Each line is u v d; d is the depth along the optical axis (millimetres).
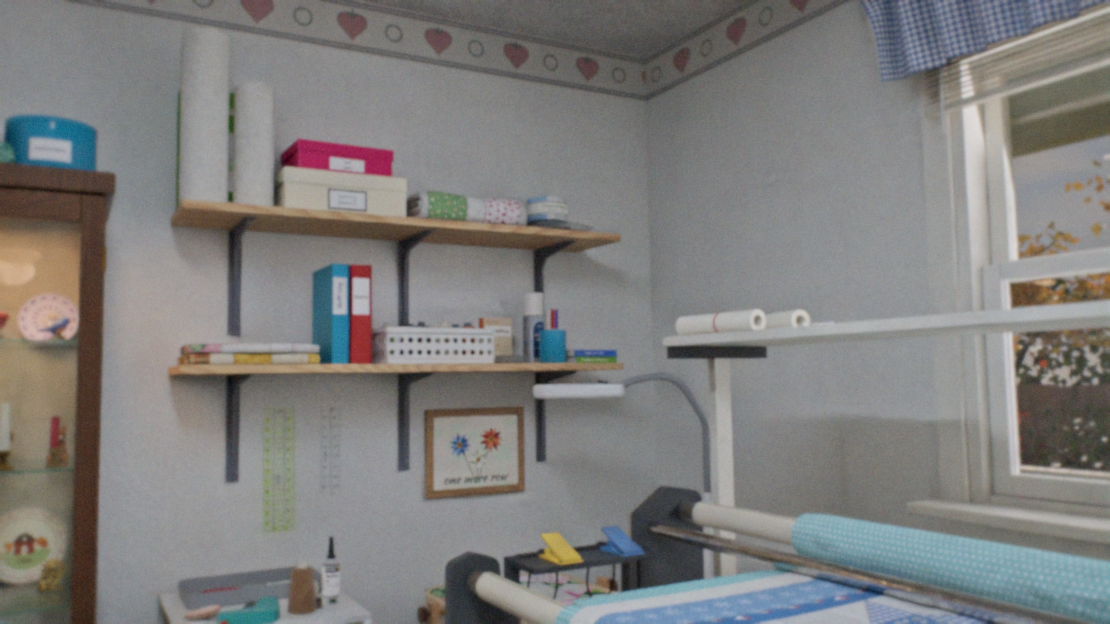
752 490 2355
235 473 2134
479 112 2539
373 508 2301
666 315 2712
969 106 1775
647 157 2822
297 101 2283
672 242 2694
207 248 2148
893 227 1973
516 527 2498
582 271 2670
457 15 2494
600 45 2735
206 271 2143
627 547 1589
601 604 1215
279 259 2231
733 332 1606
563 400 2604
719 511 1635
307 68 2303
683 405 2627
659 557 1610
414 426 2372
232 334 2154
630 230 2768
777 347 2286
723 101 2499
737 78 2448
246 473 2153
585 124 2715
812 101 2198
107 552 1994
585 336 2658
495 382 2500
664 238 2731
